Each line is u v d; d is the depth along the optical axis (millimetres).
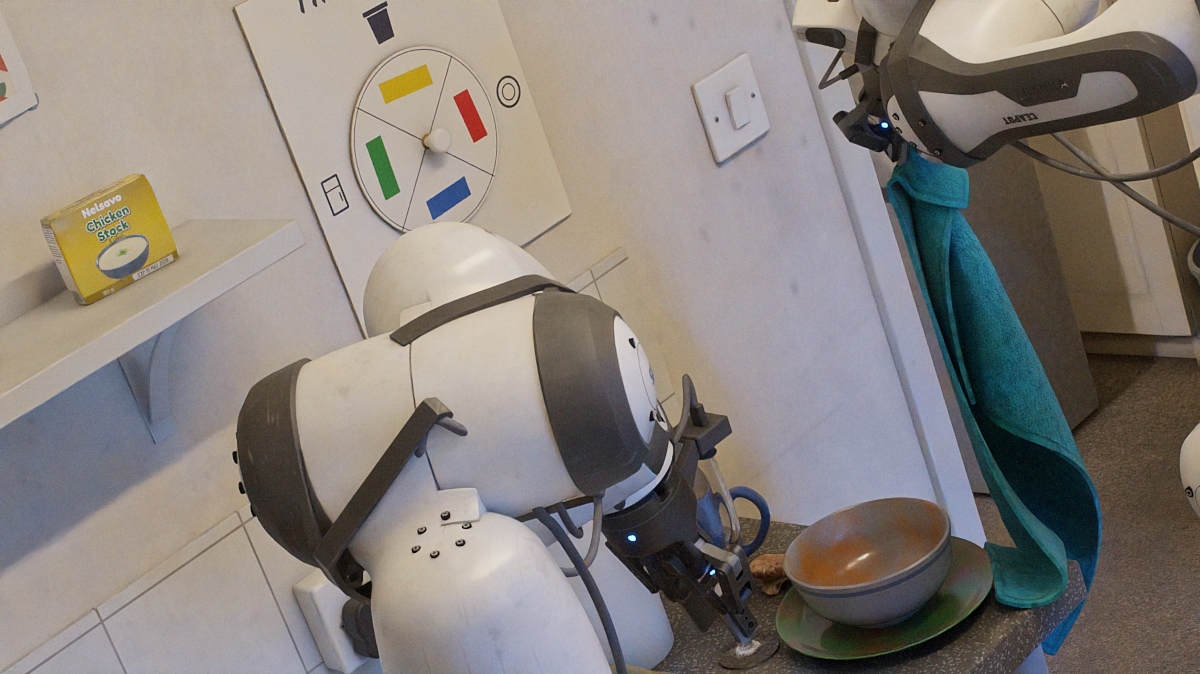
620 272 2168
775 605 2061
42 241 1745
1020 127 1495
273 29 1883
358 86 1946
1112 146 4150
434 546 1090
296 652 1916
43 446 1752
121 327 1623
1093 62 1410
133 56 1797
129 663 1802
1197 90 1402
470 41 2032
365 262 1957
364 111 1946
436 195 2005
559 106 2117
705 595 1705
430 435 1108
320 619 1903
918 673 1877
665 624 2048
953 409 4010
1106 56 1401
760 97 2297
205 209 1848
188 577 1838
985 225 3973
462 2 2024
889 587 1895
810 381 2378
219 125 1855
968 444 4026
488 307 1154
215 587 1857
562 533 1161
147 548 1820
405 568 1089
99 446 1786
